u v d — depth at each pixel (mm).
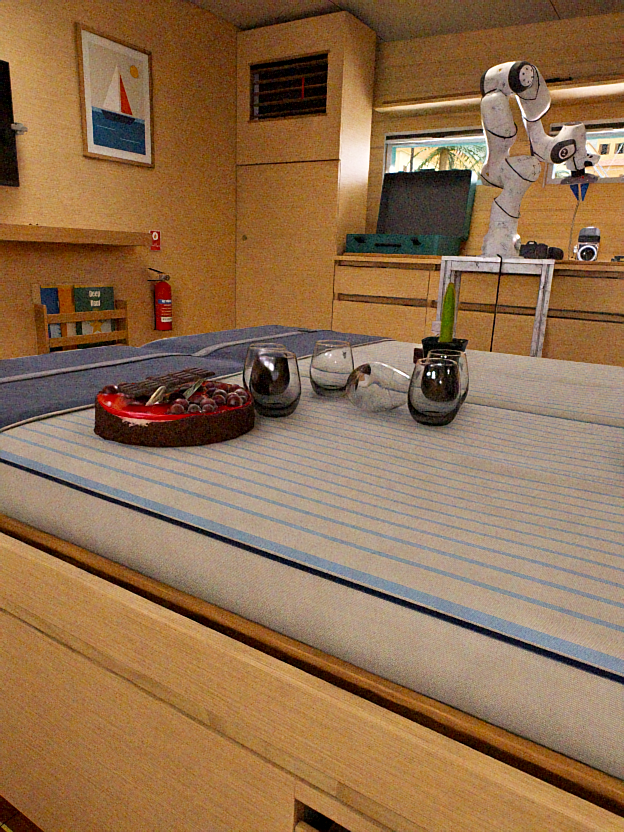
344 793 490
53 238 2343
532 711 445
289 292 3382
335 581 523
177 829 627
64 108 2462
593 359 2614
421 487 691
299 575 542
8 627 734
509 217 2367
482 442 863
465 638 465
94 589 619
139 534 652
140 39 2717
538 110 2297
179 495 646
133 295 2933
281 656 552
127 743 645
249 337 1739
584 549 543
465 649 466
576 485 712
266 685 510
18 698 758
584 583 486
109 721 655
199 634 549
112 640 620
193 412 778
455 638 470
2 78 2162
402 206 3481
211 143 3208
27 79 2312
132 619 594
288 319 3423
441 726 473
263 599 569
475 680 466
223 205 3370
